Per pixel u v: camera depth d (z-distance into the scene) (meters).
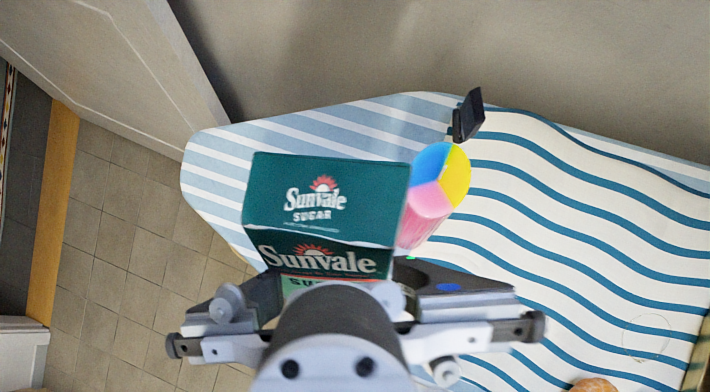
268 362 0.088
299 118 0.496
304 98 0.871
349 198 0.158
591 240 0.449
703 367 0.429
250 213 0.173
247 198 0.174
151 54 0.671
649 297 0.447
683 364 0.453
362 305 0.105
